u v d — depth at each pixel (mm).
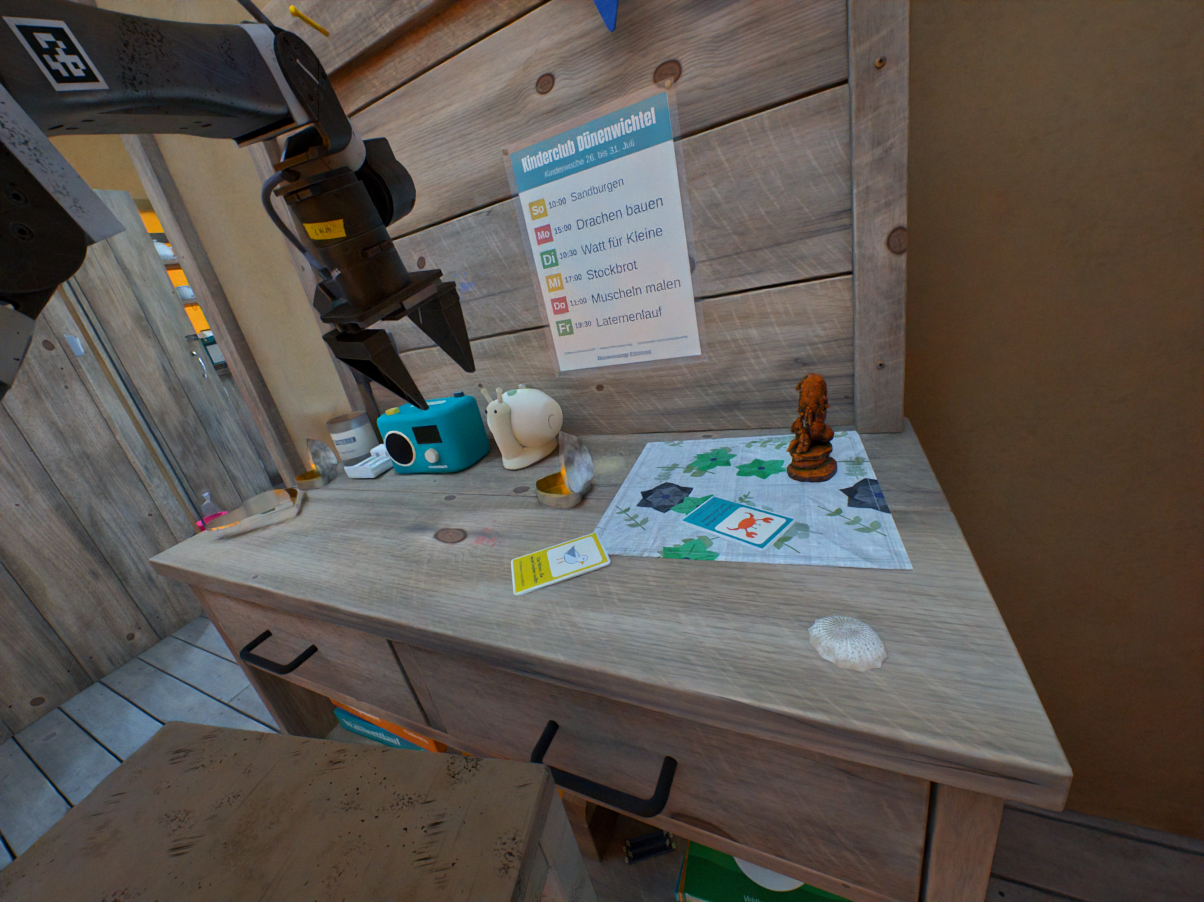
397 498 625
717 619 300
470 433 675
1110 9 374
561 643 309
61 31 189
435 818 235
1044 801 190
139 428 1640
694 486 474
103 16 206
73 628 1511
